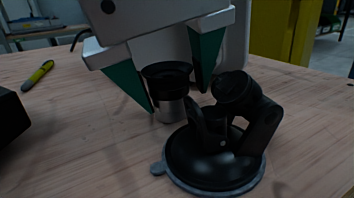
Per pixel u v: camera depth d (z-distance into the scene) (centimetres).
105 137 15.2
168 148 12.7
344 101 17.3
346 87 19.6
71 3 349.3
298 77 22.7
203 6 9.7
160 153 13.1
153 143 14.1
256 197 9.8
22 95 23.9
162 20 9.4
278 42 114.4
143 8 8.8
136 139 14.7
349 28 432.3
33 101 22.1
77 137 15.4
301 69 24.8
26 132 16.6
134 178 11.4
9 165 13.2
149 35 21.9
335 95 18.3
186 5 9.4
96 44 11.4
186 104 11.5
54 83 26.9
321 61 255.6
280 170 11.2
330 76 22.2
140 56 24.8
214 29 12.5
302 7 99.7
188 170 10.7
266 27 115.1
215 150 10.8
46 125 17.4
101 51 10.8
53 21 182.7
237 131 12.8
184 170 10.9
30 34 173.7
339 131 13.8
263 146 11.2
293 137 13.6
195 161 10.8
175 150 12.0
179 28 19.0
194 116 10.9
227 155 10.8
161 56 22.5
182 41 19.6
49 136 15.8
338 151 12.1
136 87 13.5
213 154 10.9
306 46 121.0
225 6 10.1
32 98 22.9
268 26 114.2
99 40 8.9
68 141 15.1
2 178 12.2
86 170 12.3
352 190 9.9
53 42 357.9
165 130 15.4
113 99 21.1
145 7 8.8
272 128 10.8
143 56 24.4
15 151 14.5
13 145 15.1
